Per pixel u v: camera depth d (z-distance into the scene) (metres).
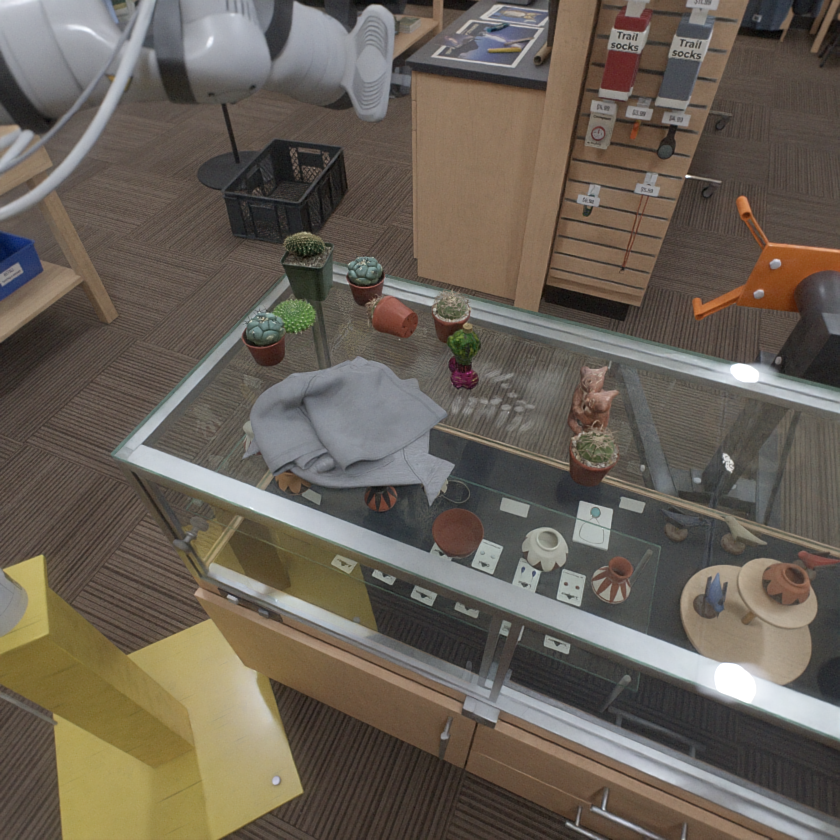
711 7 1.490
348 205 3.124
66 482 1.944
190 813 1.330
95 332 2.444
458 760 1.282
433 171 2.299
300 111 3.934
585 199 2.024
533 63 2.004
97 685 1.013
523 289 2.469
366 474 0.801
